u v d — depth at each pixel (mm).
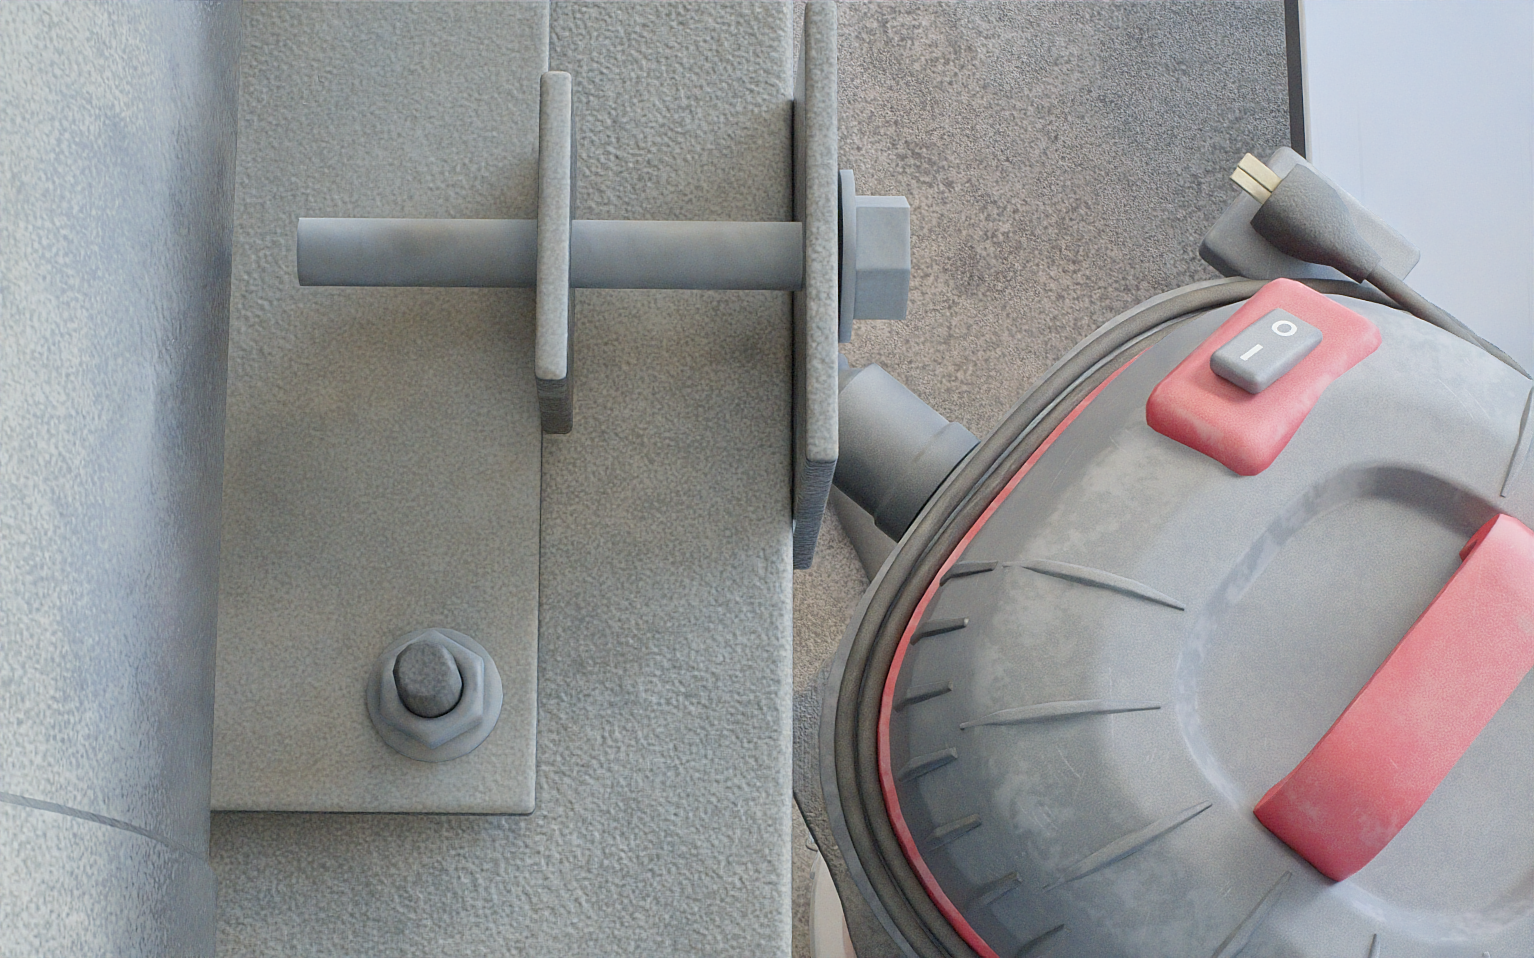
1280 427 859
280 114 371
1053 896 867
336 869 359
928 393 1975
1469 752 858
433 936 357
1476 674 813
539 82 371
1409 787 808
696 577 365
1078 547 869
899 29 2023
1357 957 835
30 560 226
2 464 224
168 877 245
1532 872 850
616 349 371
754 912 358
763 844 359
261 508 361
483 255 350
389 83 371
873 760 953
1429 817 855
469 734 353
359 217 368
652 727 362
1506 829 854
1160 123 2010
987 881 891
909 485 1013
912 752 906
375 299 366
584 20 379
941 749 890
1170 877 844
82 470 233
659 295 372
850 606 1948
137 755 241
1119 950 861
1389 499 871
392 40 372
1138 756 846
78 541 232
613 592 365
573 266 351
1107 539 865
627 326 371
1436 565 868
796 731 1179
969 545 938
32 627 226
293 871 359
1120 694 849
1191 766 845
